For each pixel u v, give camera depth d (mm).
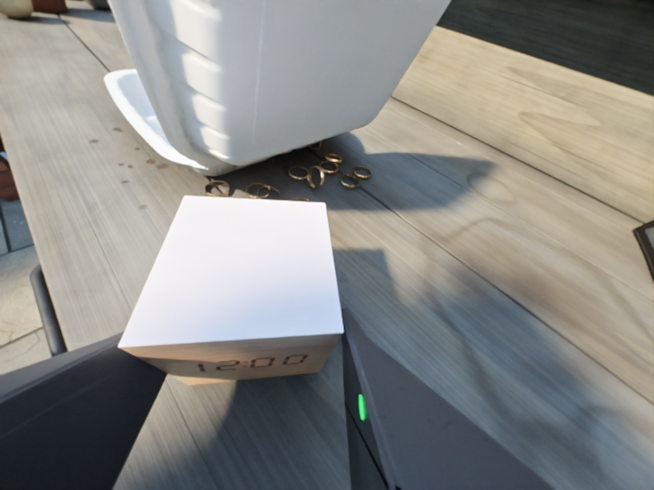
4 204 1108
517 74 308
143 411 75
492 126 352
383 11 109
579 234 248
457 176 283
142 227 158
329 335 74
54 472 52
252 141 129
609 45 303
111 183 178
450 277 177
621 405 136
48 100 236
